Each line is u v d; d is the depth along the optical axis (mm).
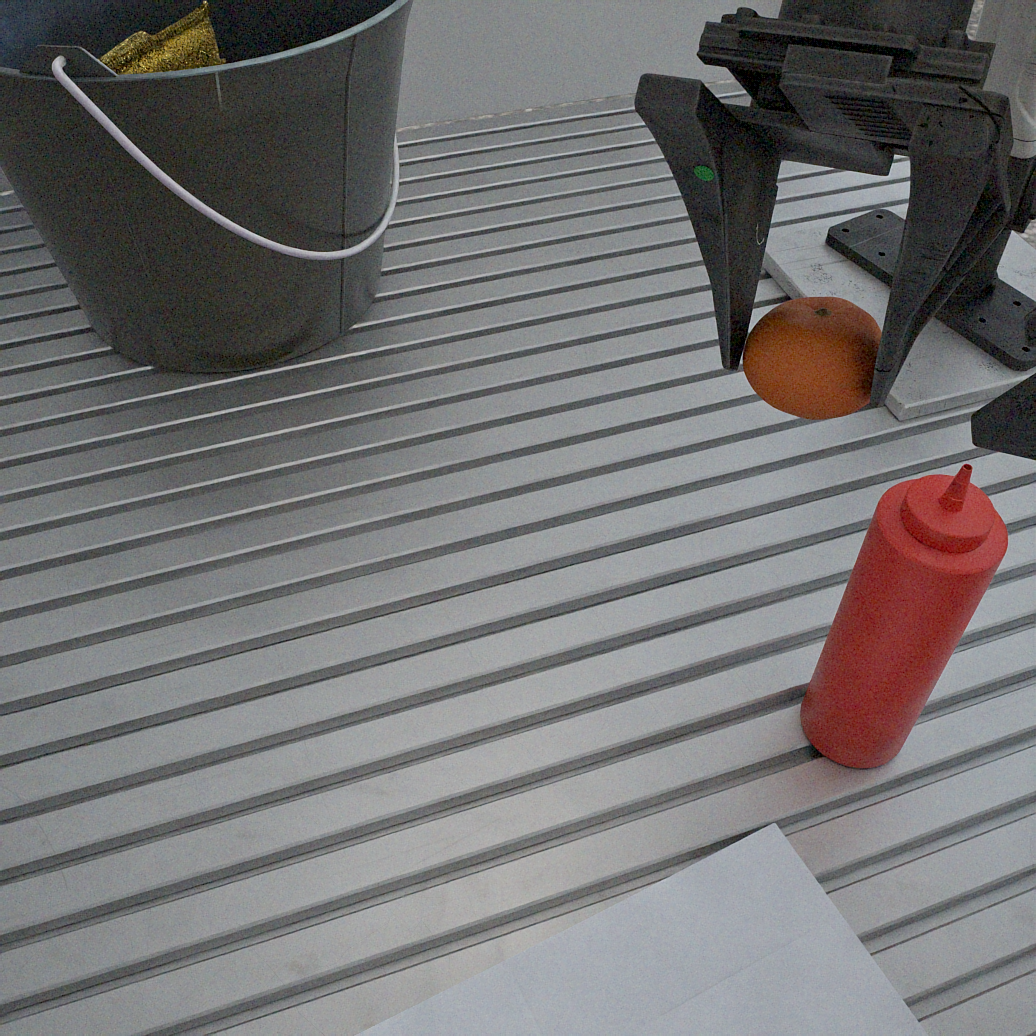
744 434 717
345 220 694
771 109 372
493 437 704
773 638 595
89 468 678
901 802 526
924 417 726
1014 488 682
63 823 510
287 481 673
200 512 653
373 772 546
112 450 690
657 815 520
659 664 581
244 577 618
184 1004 454
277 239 664
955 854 507
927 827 517
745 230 367
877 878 499
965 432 716
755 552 644
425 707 560
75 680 567
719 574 626
